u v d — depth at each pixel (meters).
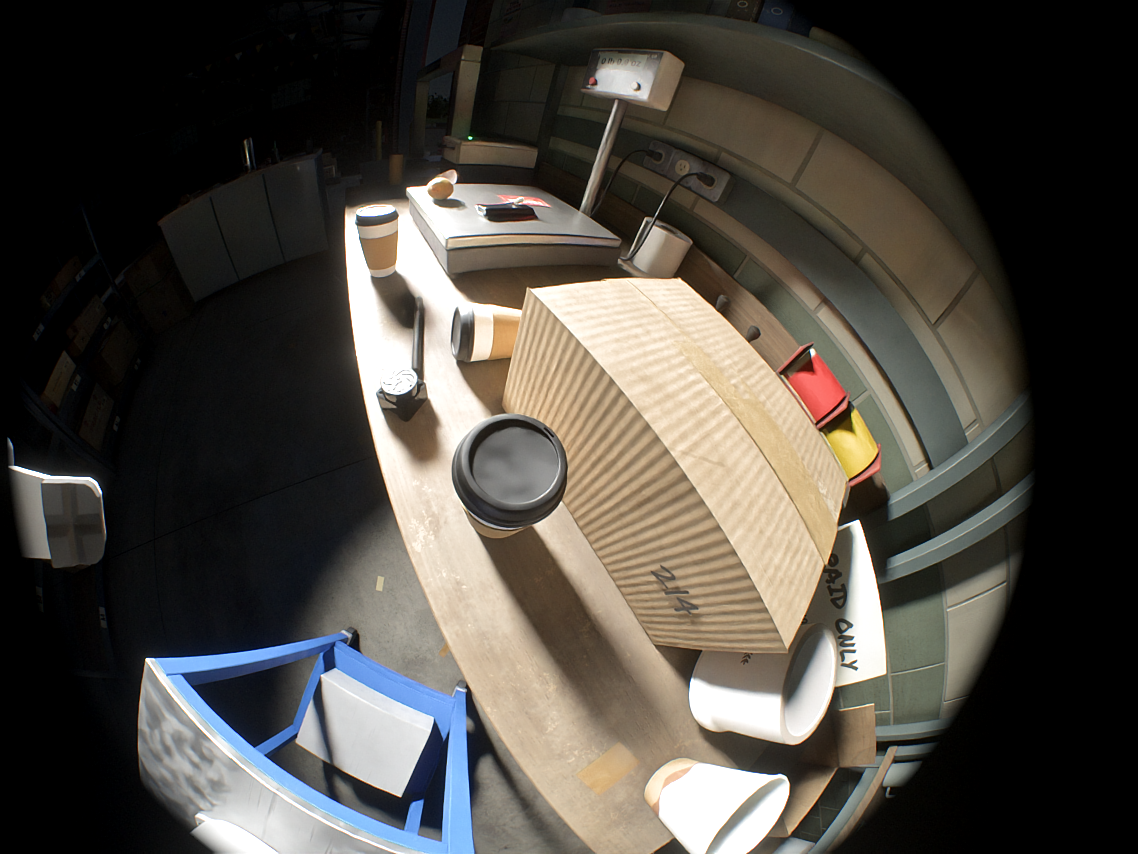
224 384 1.106
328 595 0.817
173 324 1.209
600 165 0.426
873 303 0.240
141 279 0.710
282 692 0.569
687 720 0.165
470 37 0.675
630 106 0.469
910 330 0.182
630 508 0.176
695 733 0.157
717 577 0.125
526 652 0.190
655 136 0.482
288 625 0.714
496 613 0.202
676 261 0.527
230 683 0.493
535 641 0.195
